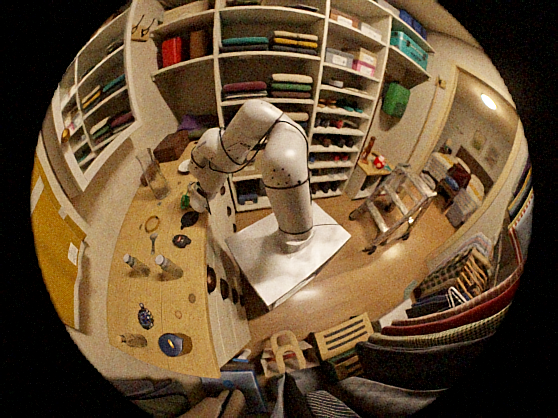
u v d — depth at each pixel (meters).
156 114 0.668
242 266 0.555
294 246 0.562
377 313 0.933
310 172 1.490
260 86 0.784
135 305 0.231
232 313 0.577
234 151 0.322
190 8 0.256
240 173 1.257
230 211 1.068
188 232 0.427
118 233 0.370
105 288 0.211
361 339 0.651
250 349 0.756
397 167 1.118
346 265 1.267
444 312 0.209
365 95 0.946
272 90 0.868
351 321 0.753
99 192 0.280
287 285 0.517
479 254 0.348
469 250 0.468
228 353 0.331
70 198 0.130
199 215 0.474
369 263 1.273
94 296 0.142
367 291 1.086
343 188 1.744
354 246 1.403
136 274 0.296
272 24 0.650
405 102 1.124
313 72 0.816
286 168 0.233
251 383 0.440
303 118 1.007
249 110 0.259
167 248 0.379
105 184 0.315
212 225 0.613
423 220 1.660
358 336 0.669
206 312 0.284
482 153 1.464
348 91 0.907
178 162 0.681
